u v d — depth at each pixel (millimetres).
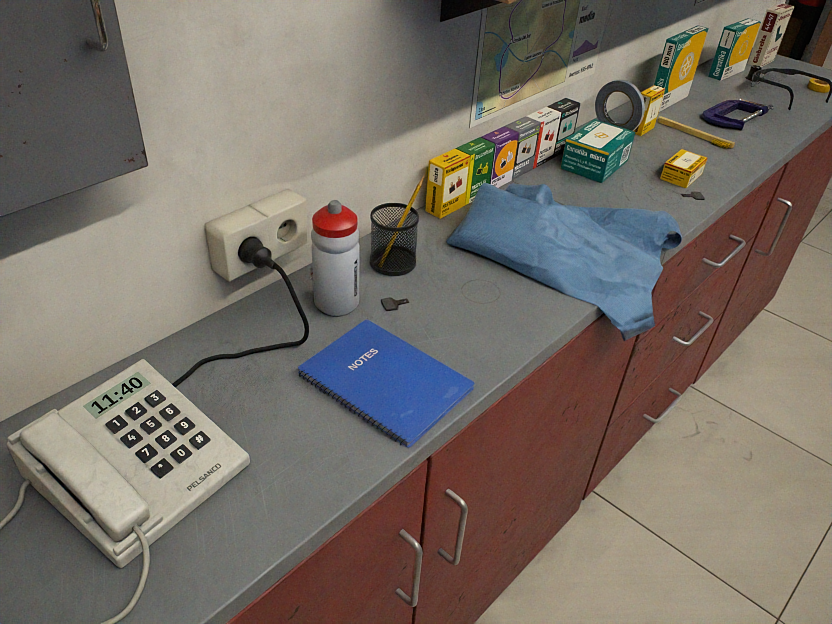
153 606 743
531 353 1079
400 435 924
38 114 701
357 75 1110
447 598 1333
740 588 1779
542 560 1814
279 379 1010
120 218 919
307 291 1171
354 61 1091
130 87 758
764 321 2626
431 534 1106
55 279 892
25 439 795
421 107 1262
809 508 1979
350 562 931
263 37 950
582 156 1505
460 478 1084
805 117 1842
